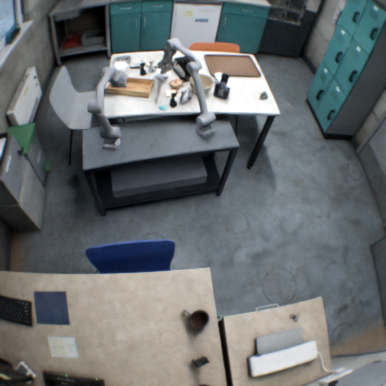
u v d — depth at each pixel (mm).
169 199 2340
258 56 3520
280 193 2490
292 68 3501
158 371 1087
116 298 1233
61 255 1998
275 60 3535
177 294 1281
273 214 2383
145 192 2169
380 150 2459
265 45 3429
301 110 3072
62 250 2018
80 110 2130
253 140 2743
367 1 1507
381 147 2436
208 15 2814
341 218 2445
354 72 2069
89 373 1025
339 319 1979
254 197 2440
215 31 3043
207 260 2134
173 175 2155
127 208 2258
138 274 1304
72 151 2455
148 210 2272
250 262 2162
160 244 1366
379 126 2418
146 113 1781
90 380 972
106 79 1308
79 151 2463
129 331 1166
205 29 3003
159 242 1349
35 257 1950
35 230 2038
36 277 1210
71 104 2100
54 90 1792
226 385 1080
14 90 1965
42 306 1143
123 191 2074
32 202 1911
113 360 1082
